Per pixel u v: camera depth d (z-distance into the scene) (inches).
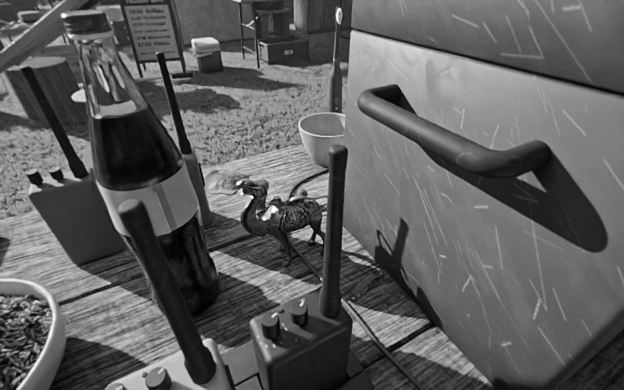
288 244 13.83
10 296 11.33
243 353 9.71
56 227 13.22
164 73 12.47
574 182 6.49
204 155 83.76
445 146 7.09
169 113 108.14
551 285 7.55
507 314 8.92
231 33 201.30
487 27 7.14
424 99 9.33
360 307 12.75
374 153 12.29
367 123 12.13
